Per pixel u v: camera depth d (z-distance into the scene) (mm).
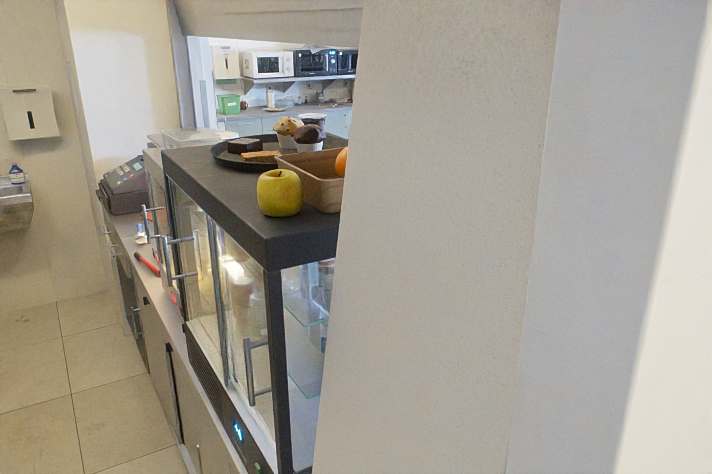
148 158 1770
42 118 3407
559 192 389
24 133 3384
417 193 615
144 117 3120
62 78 3498
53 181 3653
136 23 2955
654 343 362
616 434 385
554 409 432
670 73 307
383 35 655
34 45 3372
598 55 343
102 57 2924
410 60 613
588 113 357
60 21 3183
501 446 525
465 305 558
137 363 3184
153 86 3093
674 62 304
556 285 407
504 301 512
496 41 503
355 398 759
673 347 377
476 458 556
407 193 631
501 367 519
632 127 332
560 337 413
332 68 6326
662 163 321
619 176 346
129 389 2959
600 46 341
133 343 3383
